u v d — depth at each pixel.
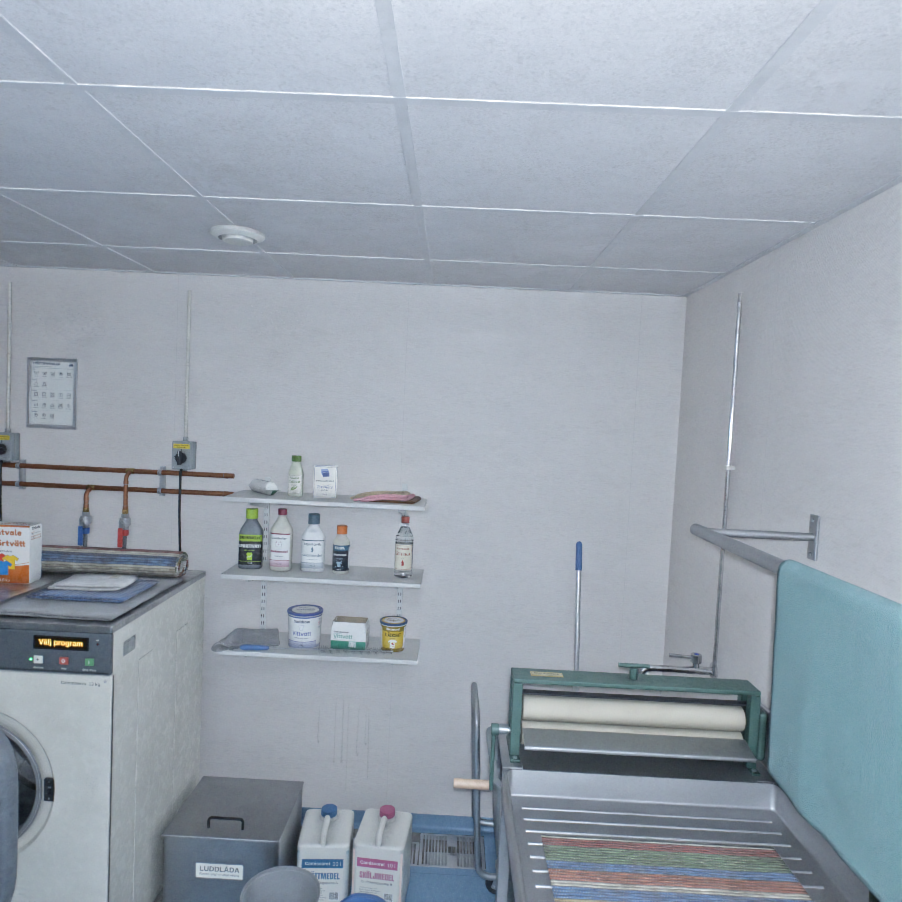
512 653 2.908
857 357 1.596
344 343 2.852
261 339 2.858
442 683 2.920
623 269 2.392
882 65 1.023
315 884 2.174
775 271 2.034
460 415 2.859
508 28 0.973
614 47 1.009
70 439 2.893
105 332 2.867
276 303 2.849
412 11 0.943
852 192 1.552
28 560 2.313
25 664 1.915
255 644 2.690
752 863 1.581
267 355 2.861
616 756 1.912
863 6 0.886
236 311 2.853
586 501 2.869
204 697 2.941
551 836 1.648
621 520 2.870
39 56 1.110
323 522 2.893
